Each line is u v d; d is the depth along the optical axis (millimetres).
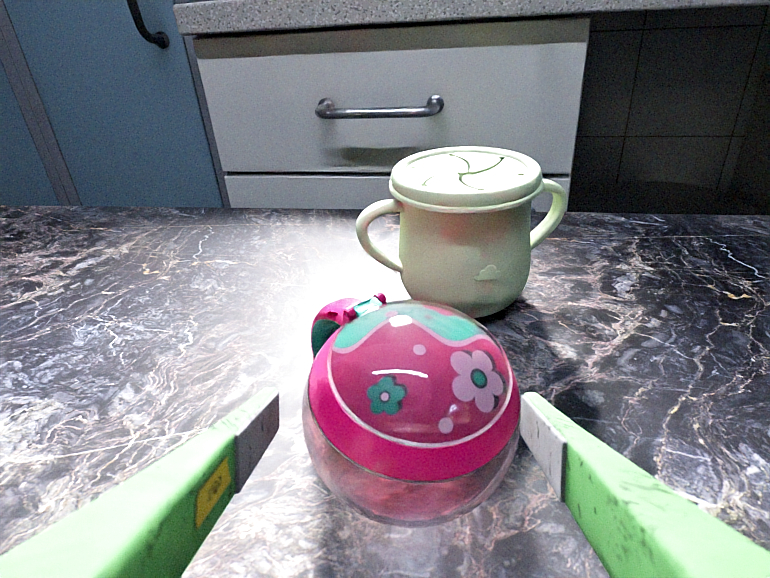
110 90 703
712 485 204
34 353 313
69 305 361
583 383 260
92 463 235
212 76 608
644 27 927
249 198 686
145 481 88
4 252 447
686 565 66
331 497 212
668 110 990
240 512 208
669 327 295
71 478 229
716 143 1003
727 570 64
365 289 353
